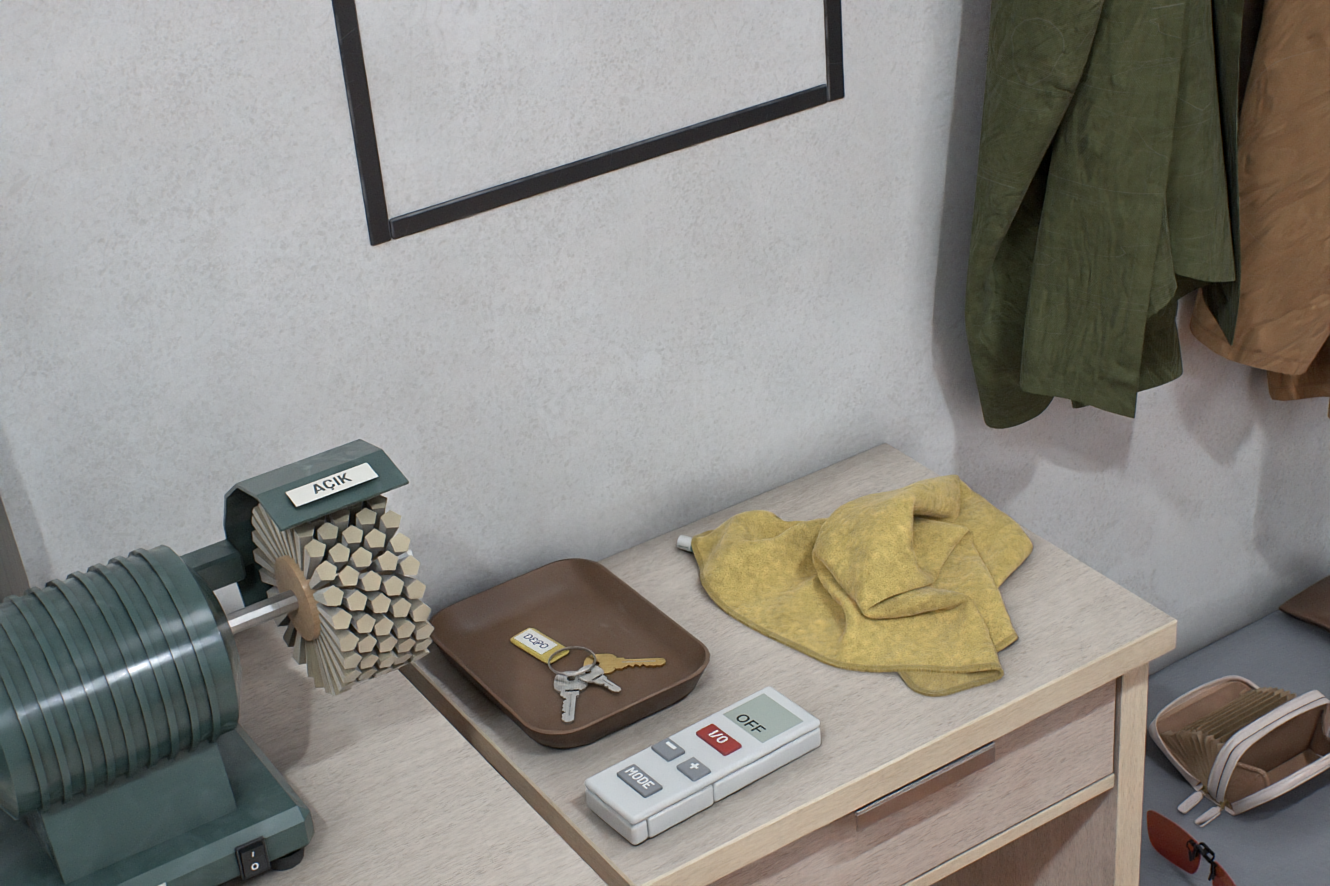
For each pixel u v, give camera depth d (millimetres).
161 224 1265
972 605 1432
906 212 1597
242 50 1251
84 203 1233
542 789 1332
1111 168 1495
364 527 1179
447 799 1236
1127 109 1475
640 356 1508
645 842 1281
